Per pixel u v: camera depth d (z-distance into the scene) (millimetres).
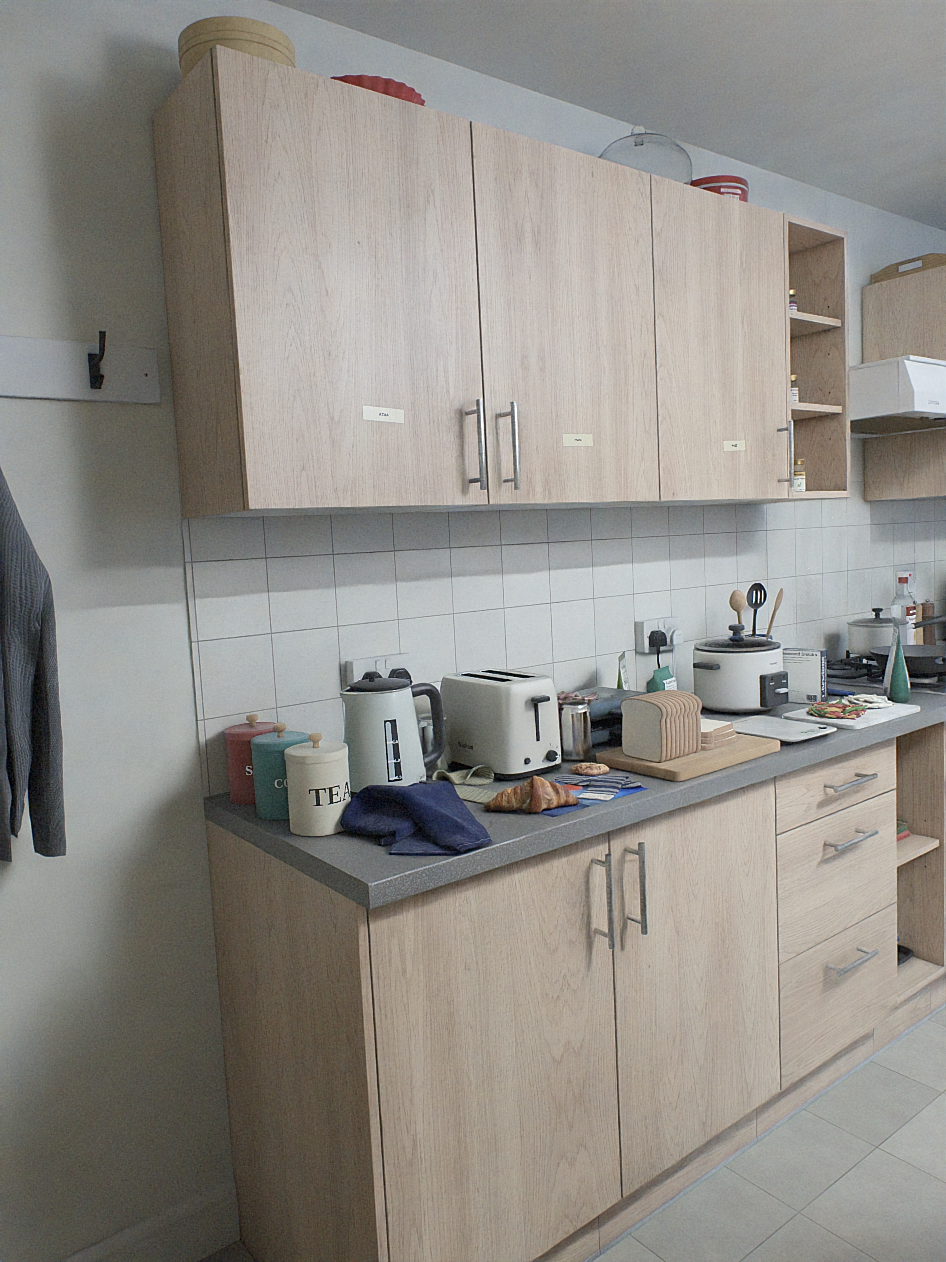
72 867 1635
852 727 2086
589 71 2118
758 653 2268
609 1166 1671
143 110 1651
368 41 1921
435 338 1689
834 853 2085
